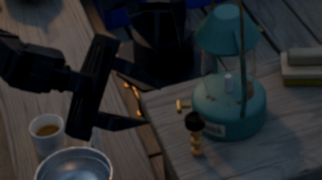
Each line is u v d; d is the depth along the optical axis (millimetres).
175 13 1045
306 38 1806
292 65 1226
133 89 1646
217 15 1039
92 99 1005
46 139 1274
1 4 1731
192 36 1462
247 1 1954
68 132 996
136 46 1444
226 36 1033
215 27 1037
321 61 1212
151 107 1220
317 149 1114
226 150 1128
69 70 961
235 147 1132
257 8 1924
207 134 1146
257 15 1900
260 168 1093
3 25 1662
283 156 1109
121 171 1278
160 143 1166
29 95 1461
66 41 1594
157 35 1409
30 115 1413
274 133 1148
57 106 1427
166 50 1415
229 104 1118
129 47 1541
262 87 1157
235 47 1035
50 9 1697
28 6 1715
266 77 1256
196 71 1461
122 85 1722
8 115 1418
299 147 1120
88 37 1599
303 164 1093
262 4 1937
